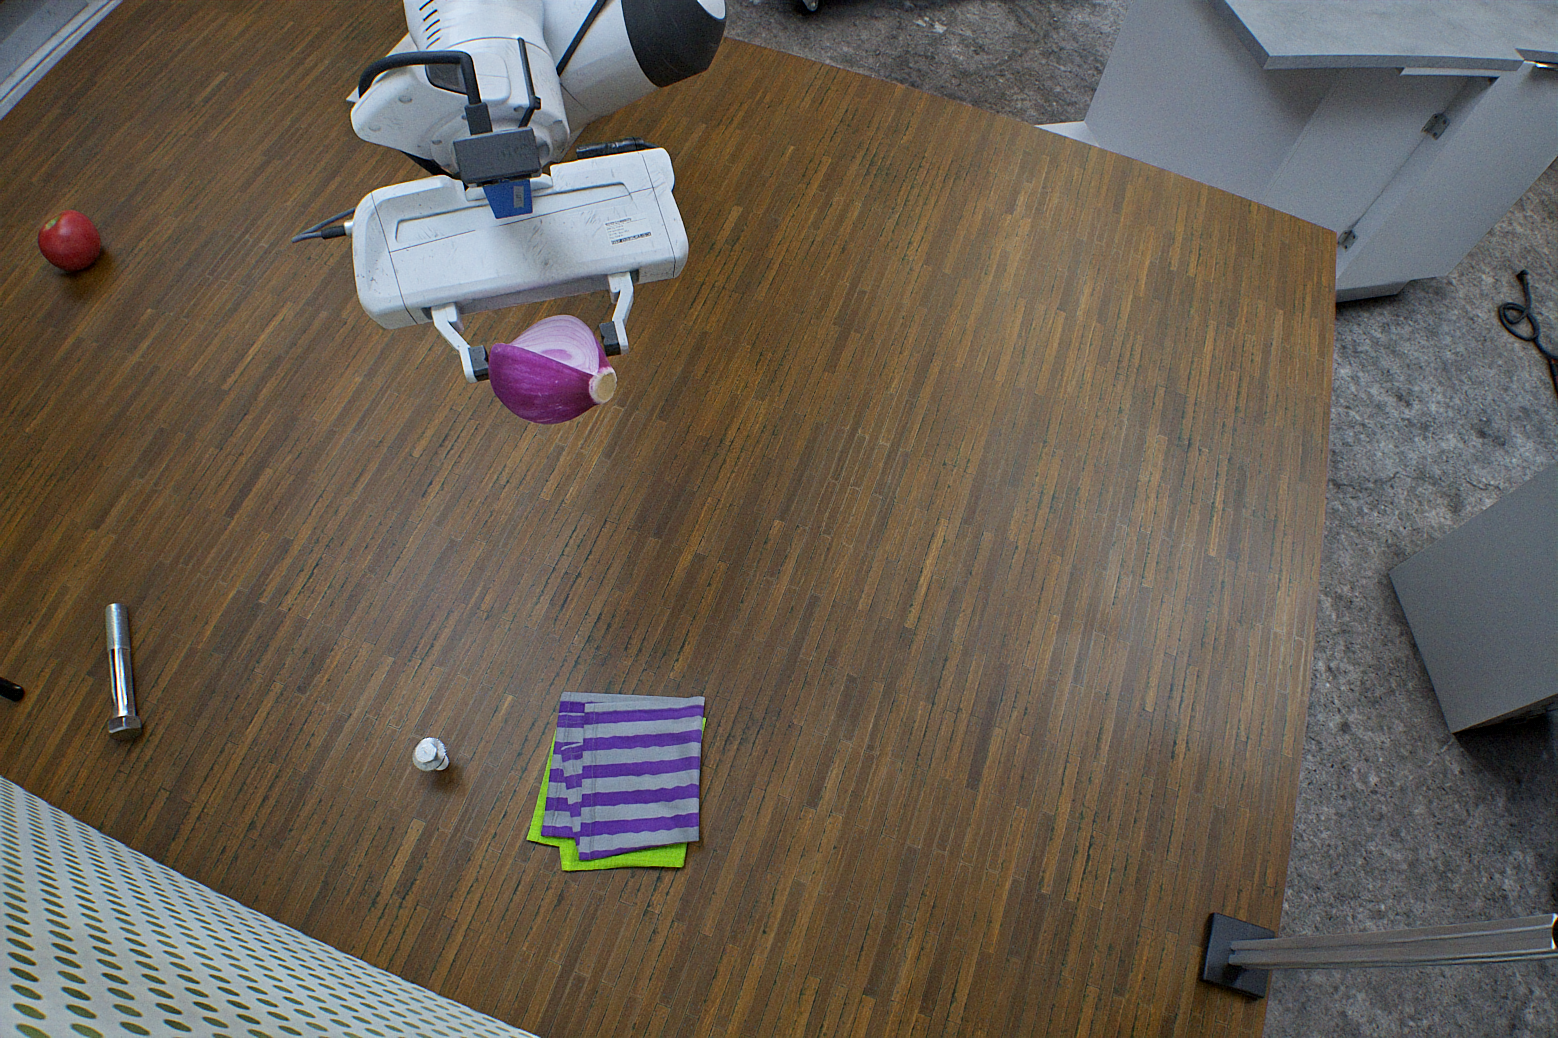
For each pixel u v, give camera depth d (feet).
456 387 2.976
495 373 1.643
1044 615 2.801
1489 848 5.142
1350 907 4.938
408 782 2.430
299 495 2.763
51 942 1.143
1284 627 2.854
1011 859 2.479
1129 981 2.364
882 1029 2.270
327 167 3.364
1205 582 2.898
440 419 2.919
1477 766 5.365
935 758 2.582
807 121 3.659
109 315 2.999
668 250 1.745
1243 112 5.093
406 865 2.338
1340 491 6.155
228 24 3.725
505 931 2.293
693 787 2.433
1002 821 2.522
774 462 2.954
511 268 1.681
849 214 3.450
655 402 3.014
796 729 2.584
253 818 2.347
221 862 2.289
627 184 1.734
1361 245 5.688
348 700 2.509
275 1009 1.400
